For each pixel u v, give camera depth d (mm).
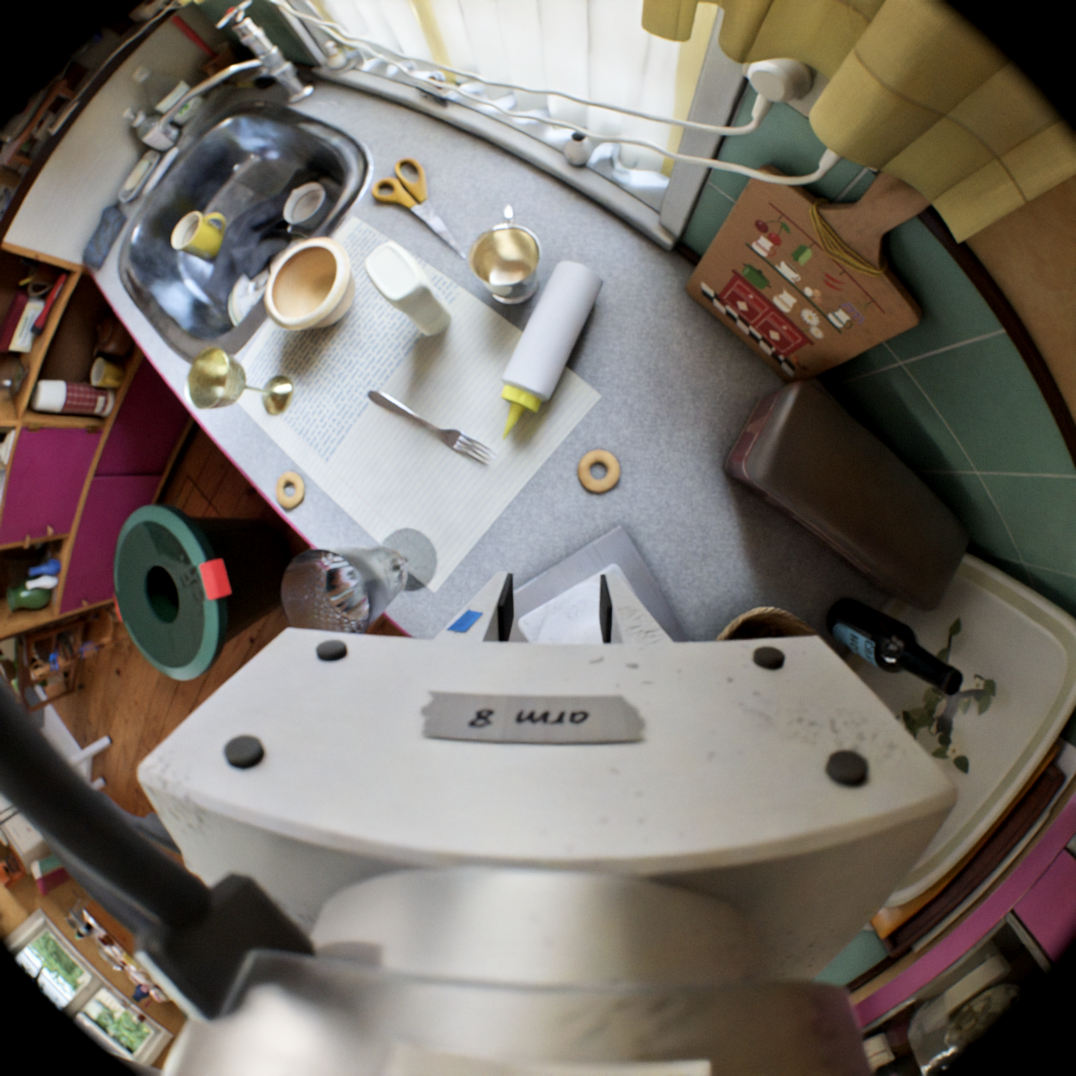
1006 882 113
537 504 525
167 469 1344
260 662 74
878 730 52
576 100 271
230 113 481
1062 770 215
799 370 439
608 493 517
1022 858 201
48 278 513
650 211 449
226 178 618
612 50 266
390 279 366
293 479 539
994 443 285
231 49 388
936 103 68
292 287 481
